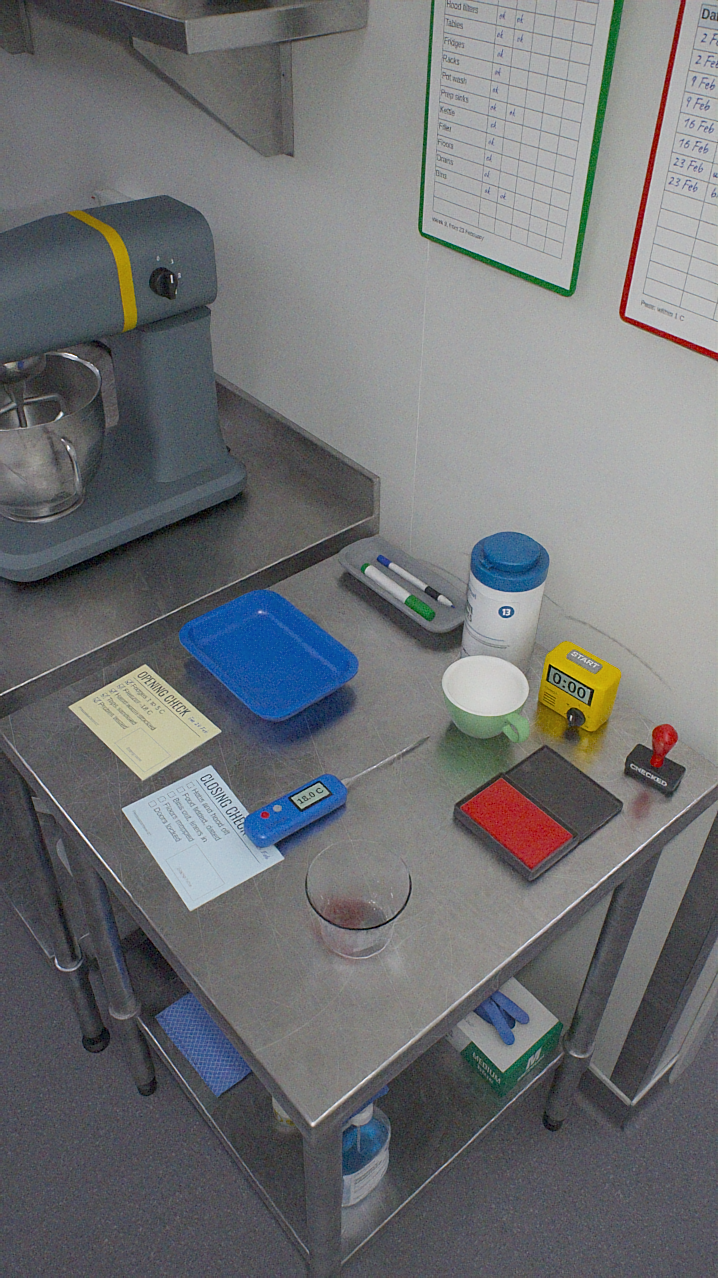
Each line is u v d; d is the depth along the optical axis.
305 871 0.978
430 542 1.380
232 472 1.437
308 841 1.005
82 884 1.287
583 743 1.111
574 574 1.187
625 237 0.938
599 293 0.987
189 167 1.440
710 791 1.065
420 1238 1.548
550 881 0.974
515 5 0.892
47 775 1.064
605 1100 1.668
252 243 1.401
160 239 1.221
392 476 1.383
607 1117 1.682
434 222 1.079
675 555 1.056
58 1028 1.792
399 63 1.057
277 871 0.978
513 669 1.112
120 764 1.077
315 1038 0.851
